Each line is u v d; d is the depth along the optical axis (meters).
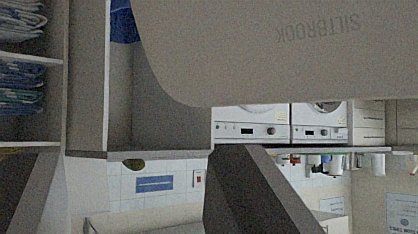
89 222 2.179
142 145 2.311
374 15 0.398
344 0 0.411
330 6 0.421
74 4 1.769
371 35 0.404
